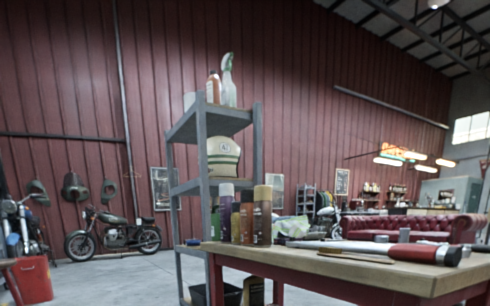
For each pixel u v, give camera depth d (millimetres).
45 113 4896
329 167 8442
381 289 514
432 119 10447
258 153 1347
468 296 581
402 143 9949
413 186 11016
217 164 1315
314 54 7137
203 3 5503
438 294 407
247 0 5909
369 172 9459
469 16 6851
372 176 9592
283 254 710
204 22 5628
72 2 4597
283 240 919
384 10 5519
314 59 7180
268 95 6835
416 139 10314
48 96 4859
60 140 5157
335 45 7334
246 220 916
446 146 11329
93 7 4769
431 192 10969
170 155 1671
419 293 415
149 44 5269
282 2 6306
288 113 7260
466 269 444
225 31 5888
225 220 1058
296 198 8100
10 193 5000
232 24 5914
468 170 10792
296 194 8141
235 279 3013
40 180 5183
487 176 10253
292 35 6674
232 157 1325
